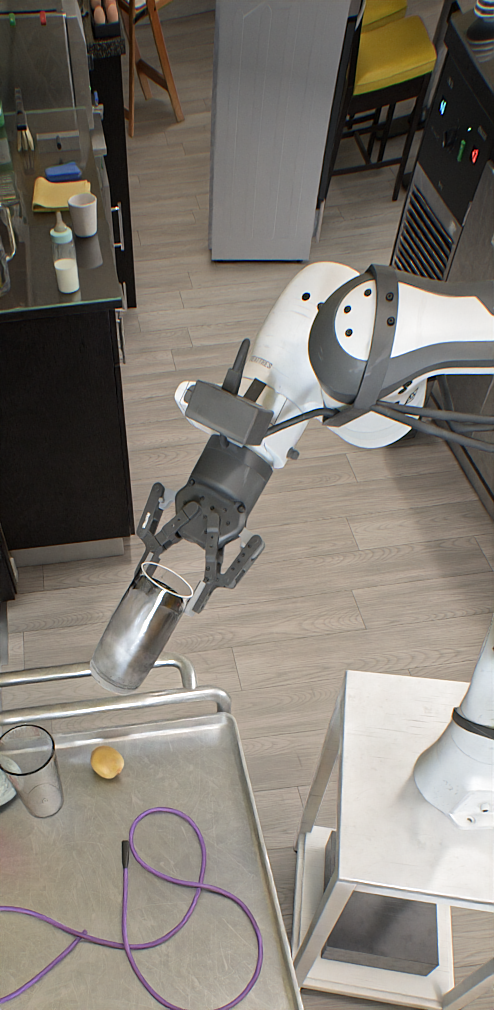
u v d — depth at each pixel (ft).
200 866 3.395
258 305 11.846
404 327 1.817
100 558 8.724
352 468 9.409
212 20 18.597
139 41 18.385
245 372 2.242
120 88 9.792
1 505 7.843
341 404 2.047
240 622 8.036
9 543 8.297
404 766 3.905
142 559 2.470
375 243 12.809
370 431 2.179
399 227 9.989
